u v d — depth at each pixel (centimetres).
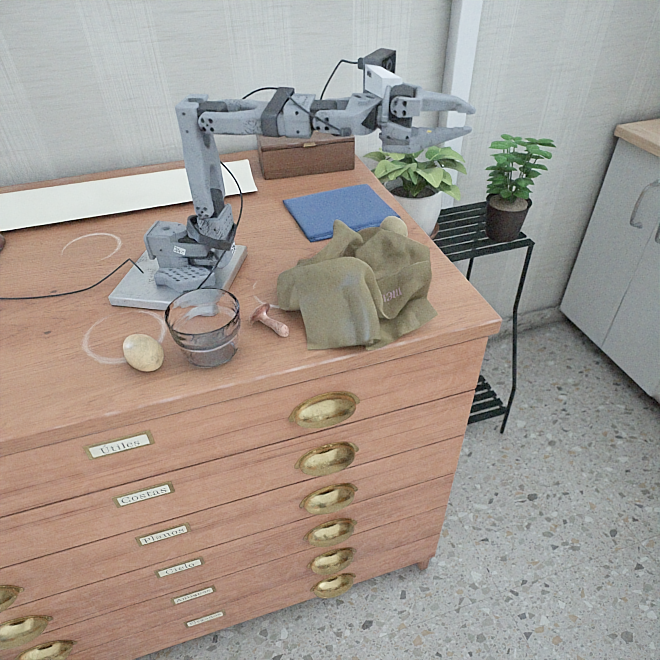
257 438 71.6
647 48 132.7
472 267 163.3
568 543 129.9
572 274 176.8
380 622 117.3
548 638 114.0
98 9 93.4
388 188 121.0
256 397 66.3
